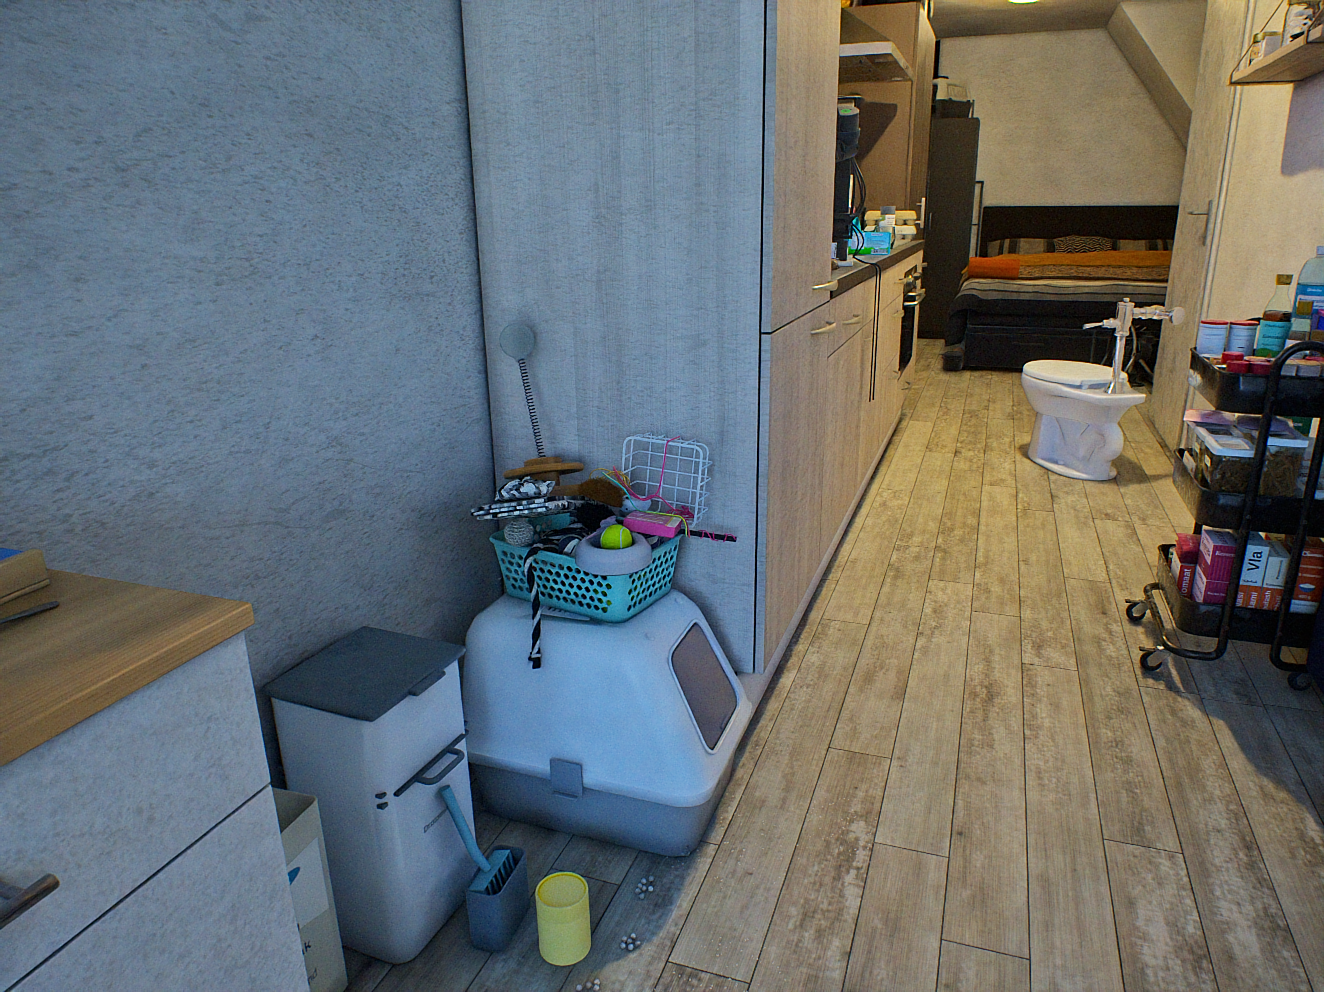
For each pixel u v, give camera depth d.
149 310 1.084
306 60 1.285
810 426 2.053
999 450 4.170
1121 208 7.300
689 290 1.631
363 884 1.330
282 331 1.294
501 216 1.712
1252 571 2.013
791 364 1.795
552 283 1.718
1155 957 1.353
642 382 1.716
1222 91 3.686
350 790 1.278
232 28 1.157
